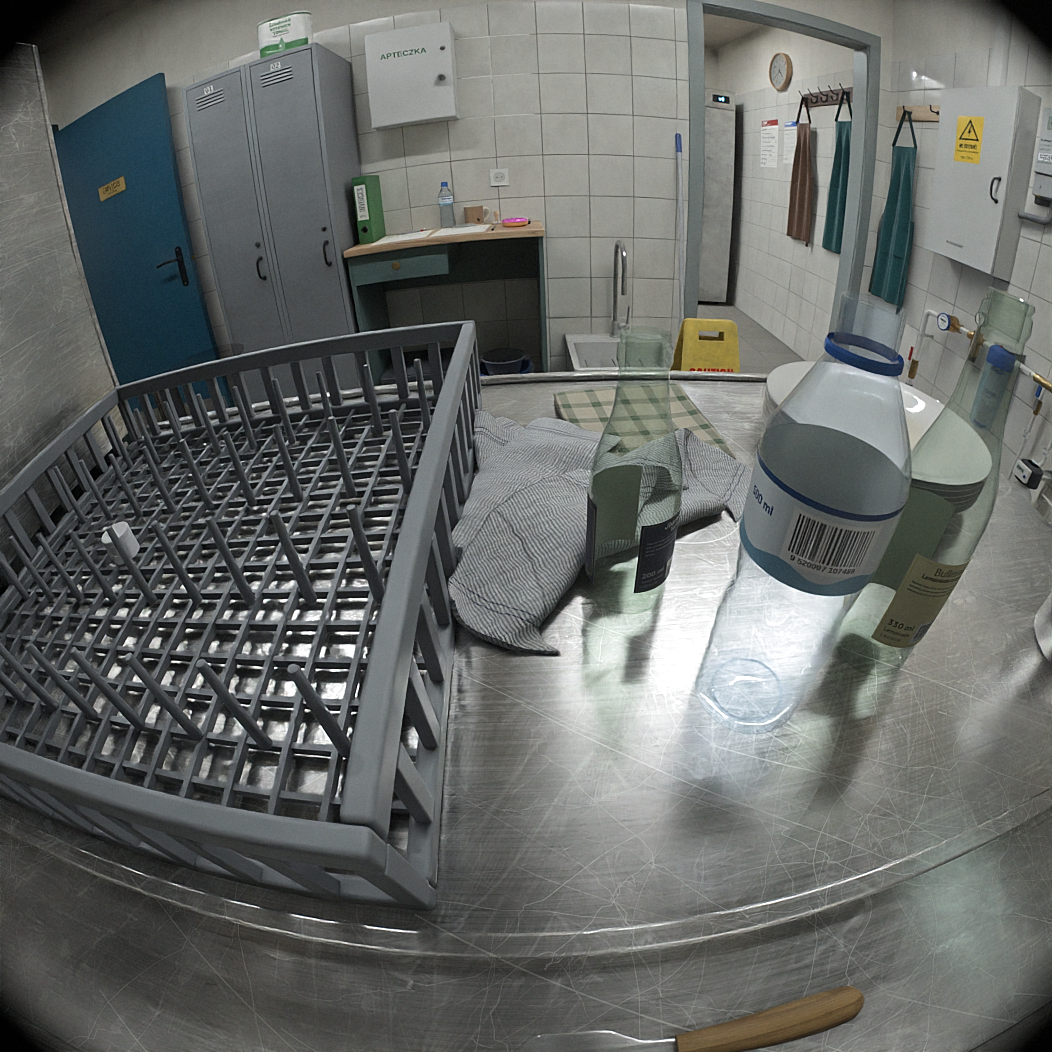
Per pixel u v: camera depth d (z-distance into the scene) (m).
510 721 0.268
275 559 0.359
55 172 0.338
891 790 0.208
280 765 0.232
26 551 0.361
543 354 2.034
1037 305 1.084
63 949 0.133
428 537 0.251
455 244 1.967
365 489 0.428
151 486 0.480
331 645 0.312
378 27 1.362
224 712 0.269
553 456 0.437
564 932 0.170
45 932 0.136
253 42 1.307
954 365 1.635
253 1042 0.125
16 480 0.343
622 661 0.296
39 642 0.293
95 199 1.554
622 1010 0.147
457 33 1.418
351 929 0.169
